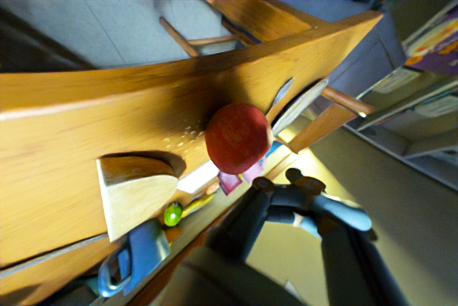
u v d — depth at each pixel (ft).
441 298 2.022
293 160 2.815
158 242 0.840
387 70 1.843
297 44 0.455
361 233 0.177
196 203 1.484
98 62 1.712
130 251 0.762
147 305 1.503
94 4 1.438
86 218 0.426
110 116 0.228
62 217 0.359
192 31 2.062
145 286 1.572
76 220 0.404
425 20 2.802
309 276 1.857
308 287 1.800
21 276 0.470
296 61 0.512
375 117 3.398
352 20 0.669
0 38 1.360
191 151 0.519
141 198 0.364
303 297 1.745
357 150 3.298
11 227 0.299
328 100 2.055
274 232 2.062
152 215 0.887
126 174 0.274
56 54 1.528
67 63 1.602
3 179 0.222
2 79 0.195
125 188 0.277
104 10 1.487
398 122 3.501
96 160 0.268
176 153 0.456
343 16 1.721
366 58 1.761
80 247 0.565
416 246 2.303
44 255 0.434
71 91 0.202
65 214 0.356
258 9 1.053
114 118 0.234
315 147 3.180
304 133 1.924
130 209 0.371
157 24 1.771
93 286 0.860
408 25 2.915
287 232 2.090
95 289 0.854
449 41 2.378
